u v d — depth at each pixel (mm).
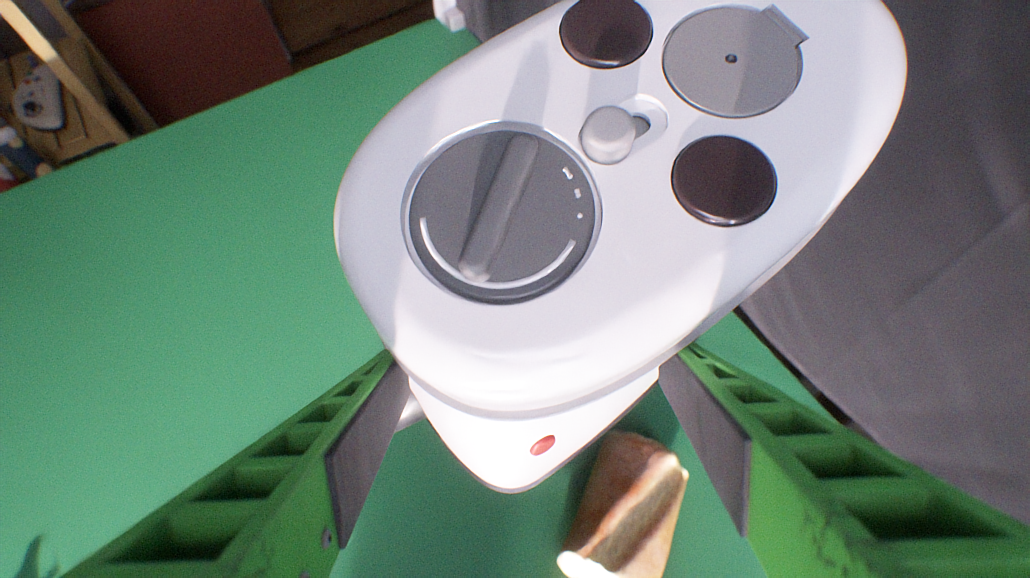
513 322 90
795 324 403
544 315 90
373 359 115
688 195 93
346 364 448
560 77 103
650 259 92
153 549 60
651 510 340
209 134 590
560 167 99
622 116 94
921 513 58
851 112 96
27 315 487
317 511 72
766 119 97
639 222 94
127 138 868
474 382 90
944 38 236
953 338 300
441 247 96
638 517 338
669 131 98
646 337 90
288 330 466
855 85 98
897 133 272
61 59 746
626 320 89
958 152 250
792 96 98
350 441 83
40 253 521
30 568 383
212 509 63
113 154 582
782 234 93
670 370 109
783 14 103
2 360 466
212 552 63
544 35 106
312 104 604
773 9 105
